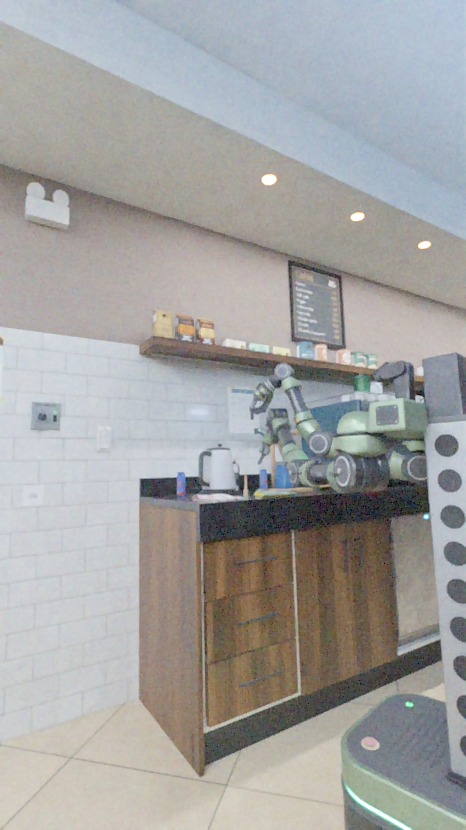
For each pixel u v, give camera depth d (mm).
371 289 3233
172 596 1697
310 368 2590
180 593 1637
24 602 1770
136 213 2257
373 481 1136
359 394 2332
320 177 2075
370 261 2945
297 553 1787
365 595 1967
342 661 1847
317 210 2342
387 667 2041
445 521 1115
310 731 1686
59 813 1314
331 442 1639
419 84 1921
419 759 1135
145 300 2225
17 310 1889
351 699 1898
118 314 2137
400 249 2793
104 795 1382
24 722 1719
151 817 1289
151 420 2164
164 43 1637
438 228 2556
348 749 1183
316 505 1833
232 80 1801
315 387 2801
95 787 1419
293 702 1733
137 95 1594
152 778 1453
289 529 1740
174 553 1699
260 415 2534
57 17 1418
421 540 2233
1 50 1411
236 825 1252
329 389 2867
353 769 1127
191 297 2377
